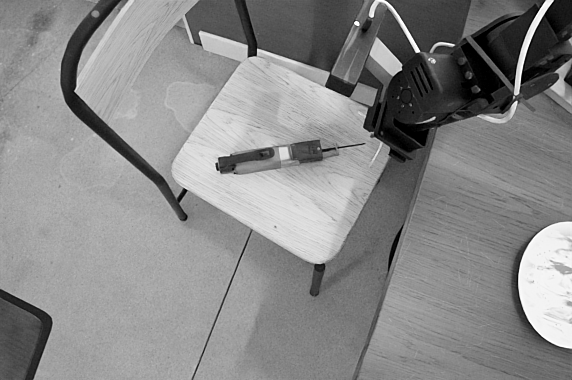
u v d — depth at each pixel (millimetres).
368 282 1261
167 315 1219
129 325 1208
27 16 1454
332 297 1247
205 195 843
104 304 1219
